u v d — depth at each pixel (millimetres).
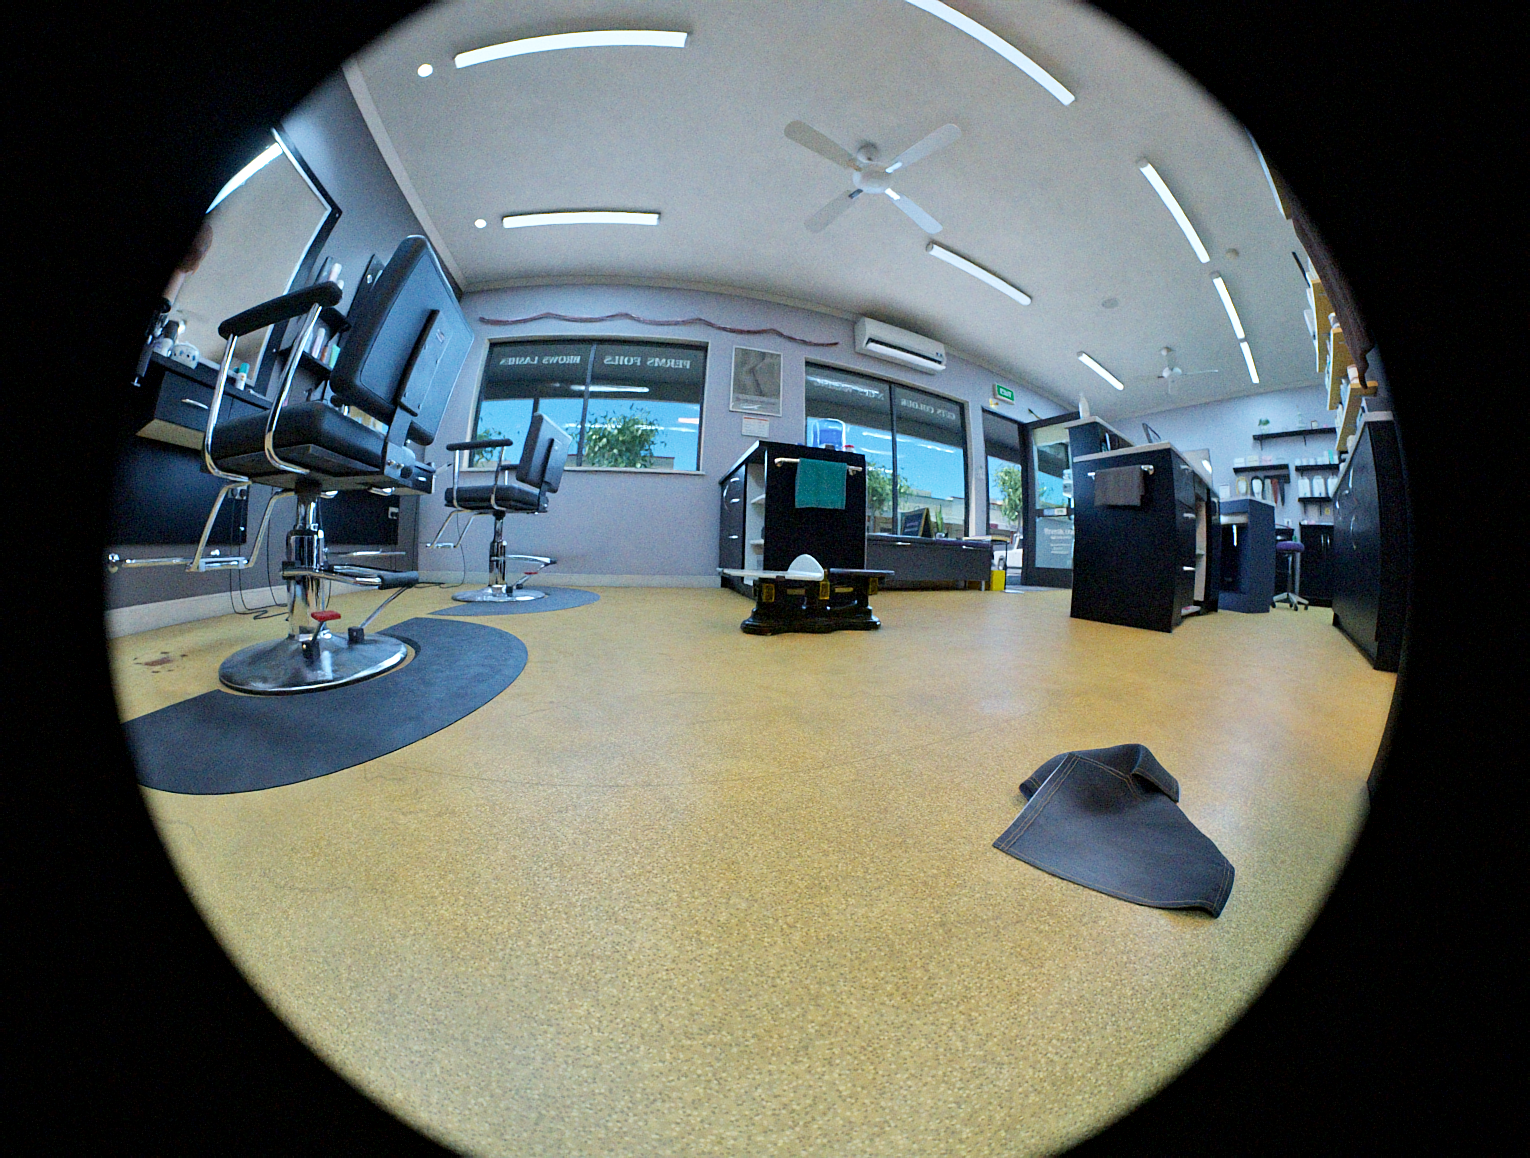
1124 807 255
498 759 398
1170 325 1853
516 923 172
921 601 2422
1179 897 109
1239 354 1524
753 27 549
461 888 184
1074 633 1249
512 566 2645
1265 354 1214
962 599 2568
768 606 1359
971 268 2215
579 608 1709
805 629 1361
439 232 1531
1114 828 233
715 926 209
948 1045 89
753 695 733
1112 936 120
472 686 593
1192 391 2642
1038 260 1916
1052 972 116
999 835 287
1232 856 107
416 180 963
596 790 377
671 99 998
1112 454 1366
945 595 2856
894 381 3553
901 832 320
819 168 1551
